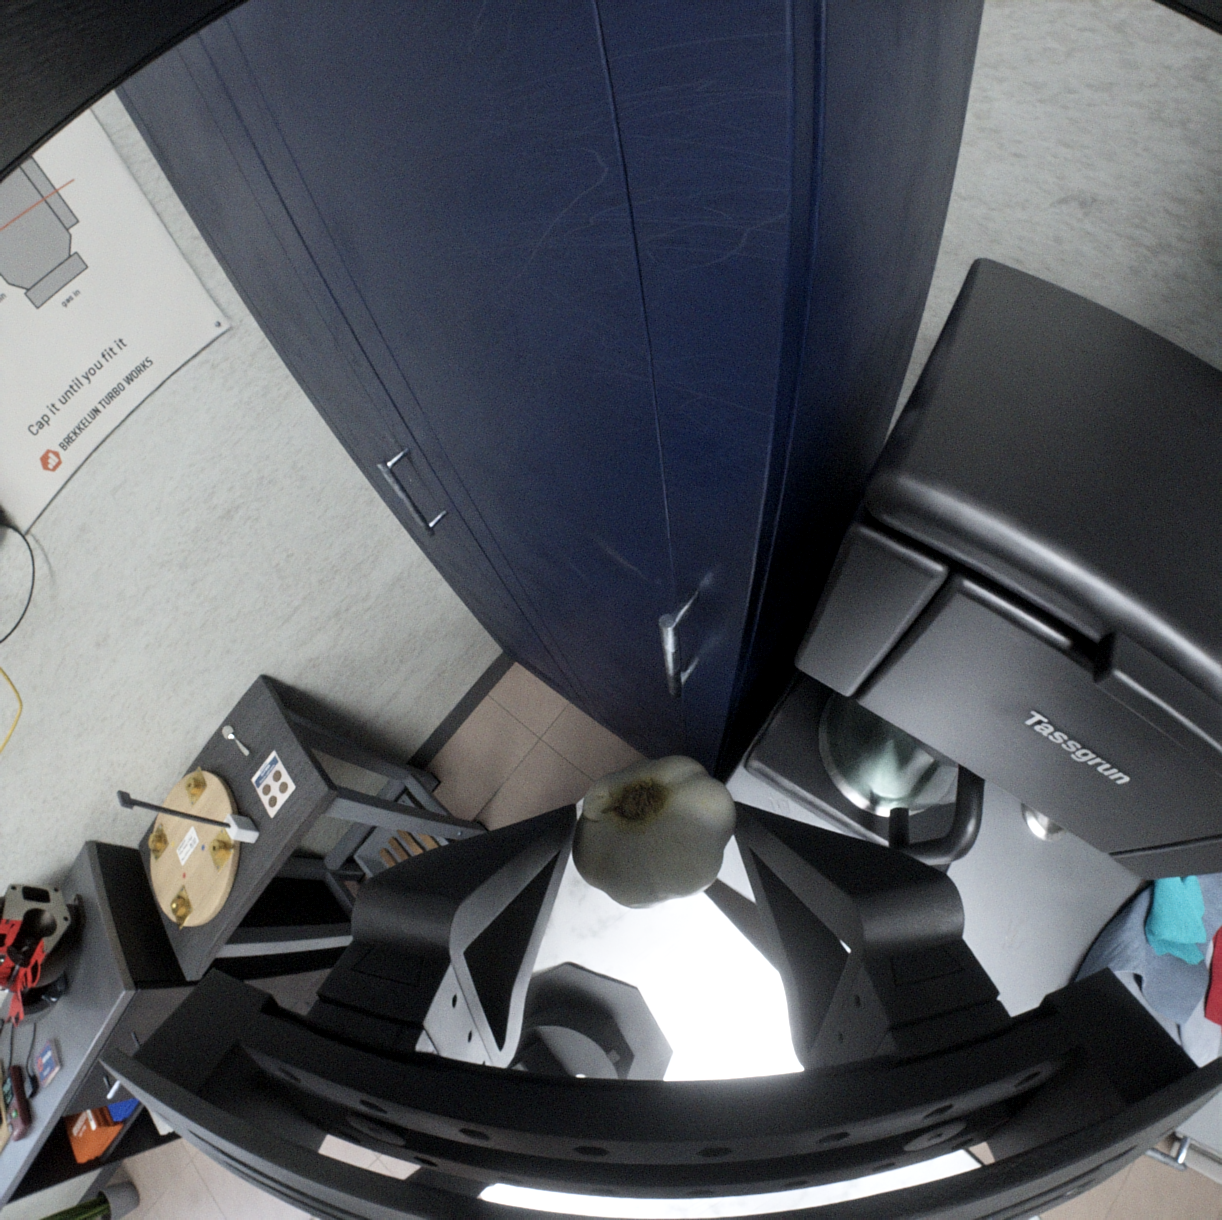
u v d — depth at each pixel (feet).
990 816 1.046
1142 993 0.595
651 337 0.538
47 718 1.309
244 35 0.269
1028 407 0.307
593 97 0.286
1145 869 0.321
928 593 0.338
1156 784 0.253
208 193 0.775
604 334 0.582
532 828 0.347
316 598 2.654
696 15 0.178
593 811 0.404
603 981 1.338
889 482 0.294
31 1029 0.910
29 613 1.126
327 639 2.869
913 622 0.390
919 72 0.316
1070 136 0.499
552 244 0.489
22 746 1.191
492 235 0.522
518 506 1.311
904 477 0.286
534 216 0.461
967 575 0.306
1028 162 0.638
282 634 2.539
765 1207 0.808
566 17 0.211
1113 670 0.207
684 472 0.729
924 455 0.289
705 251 0.392
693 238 0.385
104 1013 1.045
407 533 3.045
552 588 1.745
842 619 0.445
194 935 1.629
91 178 0.588
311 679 2.887
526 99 0.311
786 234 0.328
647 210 0.382
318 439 2.163
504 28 0.234
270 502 2.101
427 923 0.194
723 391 0.543
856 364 0.729
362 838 4.128
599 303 0.538
